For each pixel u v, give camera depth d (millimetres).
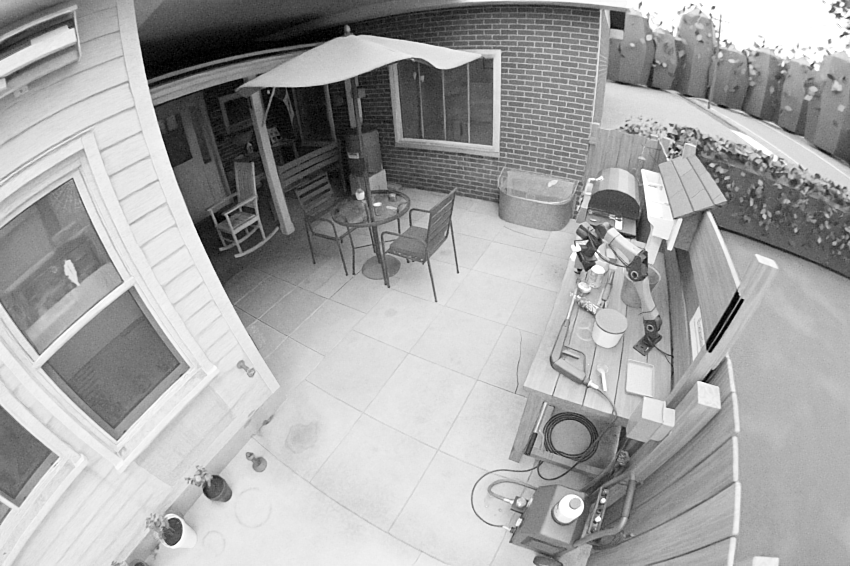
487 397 2195
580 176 3770
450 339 2633
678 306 1380
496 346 2552
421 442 1956
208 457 1618
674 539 657
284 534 1445
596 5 2359
